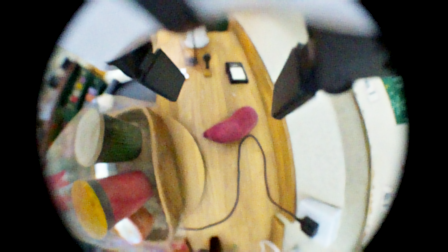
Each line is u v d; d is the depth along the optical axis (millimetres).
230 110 294
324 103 120
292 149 210
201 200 224
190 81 306
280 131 239
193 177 204
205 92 301
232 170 252
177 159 210
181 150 216
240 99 307
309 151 163
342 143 90
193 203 188
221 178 244
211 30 399
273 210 229
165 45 352
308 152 165
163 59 53
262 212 226
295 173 196
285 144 222
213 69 329
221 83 315
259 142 279
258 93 321
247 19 286
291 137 219
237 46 384
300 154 189
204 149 259
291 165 201
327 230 62
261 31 236
